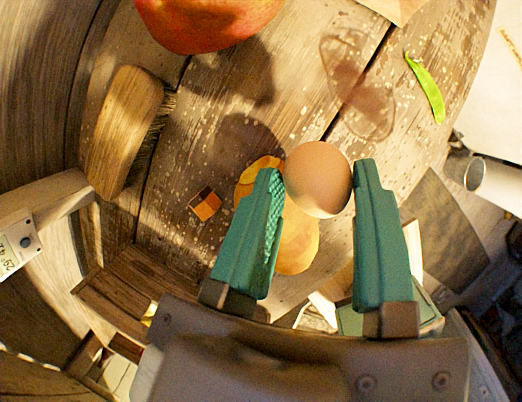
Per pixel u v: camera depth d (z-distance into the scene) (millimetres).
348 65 130
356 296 58
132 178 195
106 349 458
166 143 181
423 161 150
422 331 217
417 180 159
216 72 148
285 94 150
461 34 80
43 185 145
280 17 120
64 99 152
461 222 994
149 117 135
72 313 322
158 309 50
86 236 280
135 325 148
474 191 679
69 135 192
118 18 124
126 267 202
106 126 133
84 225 267
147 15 59
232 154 178
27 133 116
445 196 951
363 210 61
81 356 335
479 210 922
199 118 167
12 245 79
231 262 66
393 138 148
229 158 179
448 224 1024
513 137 294
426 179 938
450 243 1082
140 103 122
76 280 328
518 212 405
